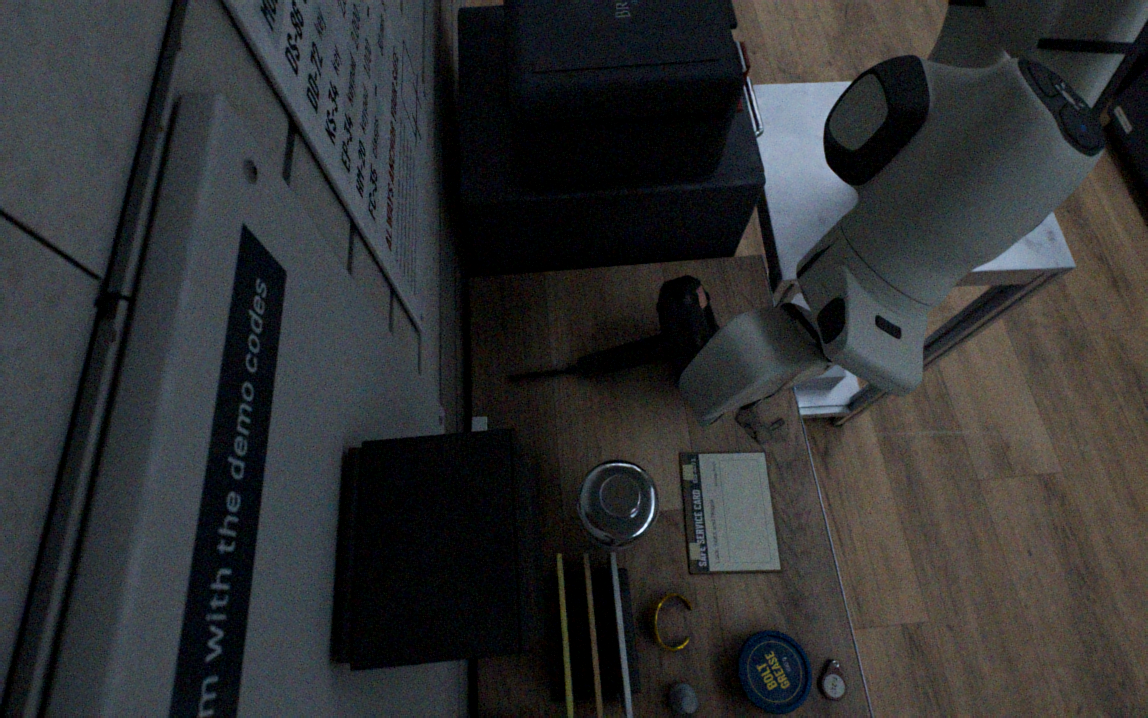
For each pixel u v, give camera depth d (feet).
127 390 0.625
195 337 0.680
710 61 2.309
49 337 0.565
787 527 2.600
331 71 1.338
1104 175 6.893
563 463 2.706
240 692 0.710
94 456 0.606
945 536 5.359
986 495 5.498
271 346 0.854
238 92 0.958
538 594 1.314
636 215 2.891
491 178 2.749
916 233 1.236
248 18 0.968
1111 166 6.943
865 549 5.315
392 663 0.957
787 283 3.062
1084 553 5.305
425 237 2.292
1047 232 3.131
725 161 2.788
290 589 0.853
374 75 1.688
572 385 2.849
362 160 1.511
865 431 5.728
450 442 1.095
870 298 1.316
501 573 1.009
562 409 2.803
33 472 0.536
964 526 5.392
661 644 2.365
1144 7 1.321
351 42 1.502
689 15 2.404
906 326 1.327
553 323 2.974
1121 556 5.295
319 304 1.043
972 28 2.508
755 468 2.686
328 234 1.294
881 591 5.183
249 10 0.974
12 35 0.552
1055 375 5.950
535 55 2.319
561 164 2.580
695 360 1.449
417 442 1.095
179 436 0.637
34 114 0.569
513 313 2.994
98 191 0.642
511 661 2.400
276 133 1.083
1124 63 1.377
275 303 0.877
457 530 1.036
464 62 3.025
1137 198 6.771
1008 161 1.108
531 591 1.126
